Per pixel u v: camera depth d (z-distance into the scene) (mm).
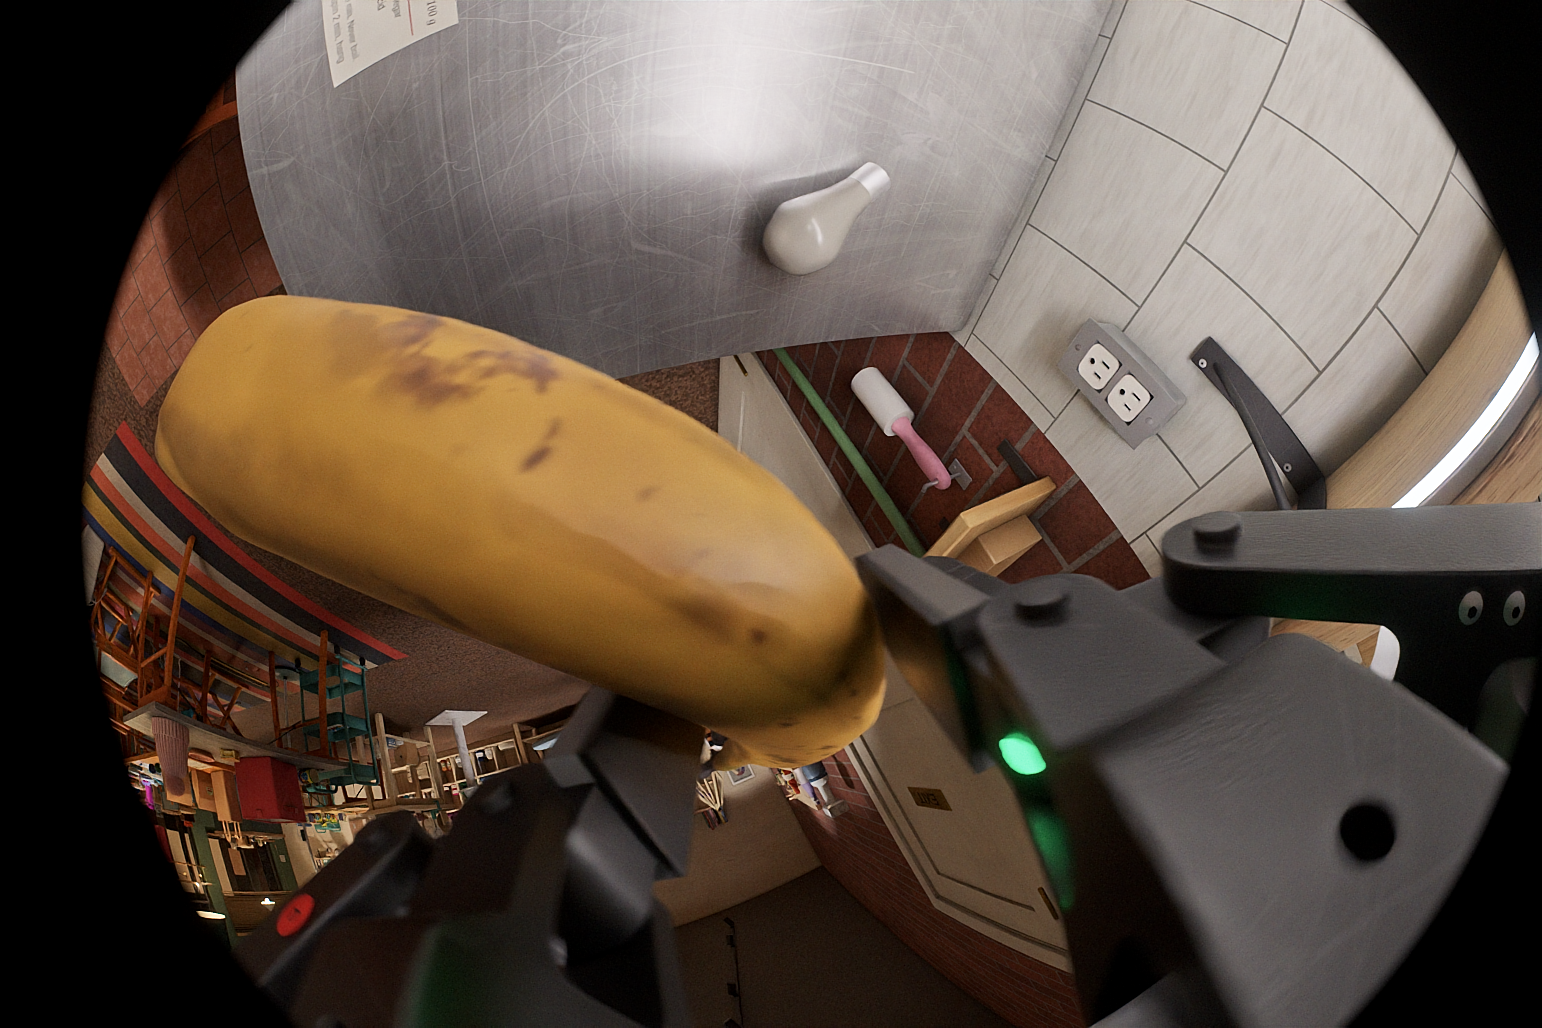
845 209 242
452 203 143
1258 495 230
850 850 2187
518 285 212
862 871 2120
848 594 51
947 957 1245
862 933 2239
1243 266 183
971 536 404
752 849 4141
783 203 240
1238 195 157
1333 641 79
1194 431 273
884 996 1387
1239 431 234
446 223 150
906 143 243
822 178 250
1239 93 101
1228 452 248
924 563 57
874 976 1626
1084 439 381
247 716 1010
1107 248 283
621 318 277
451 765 3473
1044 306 368
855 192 241
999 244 373
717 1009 1586
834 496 905
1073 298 336
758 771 4708
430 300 179
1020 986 722
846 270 334
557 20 88
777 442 1158
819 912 2873
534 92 119
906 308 406
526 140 140
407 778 3301
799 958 2128
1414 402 77
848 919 2550
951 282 398
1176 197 204
